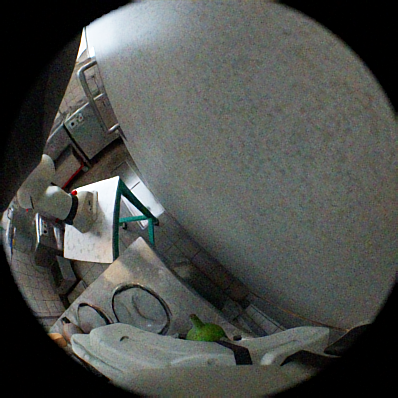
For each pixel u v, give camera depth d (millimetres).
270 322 416
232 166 90
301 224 71
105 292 195
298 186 58
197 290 775
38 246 434
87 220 407
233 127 66
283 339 53
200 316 193
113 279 214
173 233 1152
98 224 441
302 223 70
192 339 90
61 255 771
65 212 294
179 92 71
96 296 183
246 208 114
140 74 78
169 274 233
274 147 55
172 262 427
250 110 50
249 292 919
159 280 226
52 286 458
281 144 51
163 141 150
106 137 1400
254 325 418
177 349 53
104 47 56
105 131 317
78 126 929
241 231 158
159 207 1382
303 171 50
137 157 415
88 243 399
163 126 123
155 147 190
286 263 119
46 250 546
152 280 225
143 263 239
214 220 212
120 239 1095
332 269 62
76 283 781
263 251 147
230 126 67
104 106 1037
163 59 52
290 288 160
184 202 292
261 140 58
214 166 108
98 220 449
